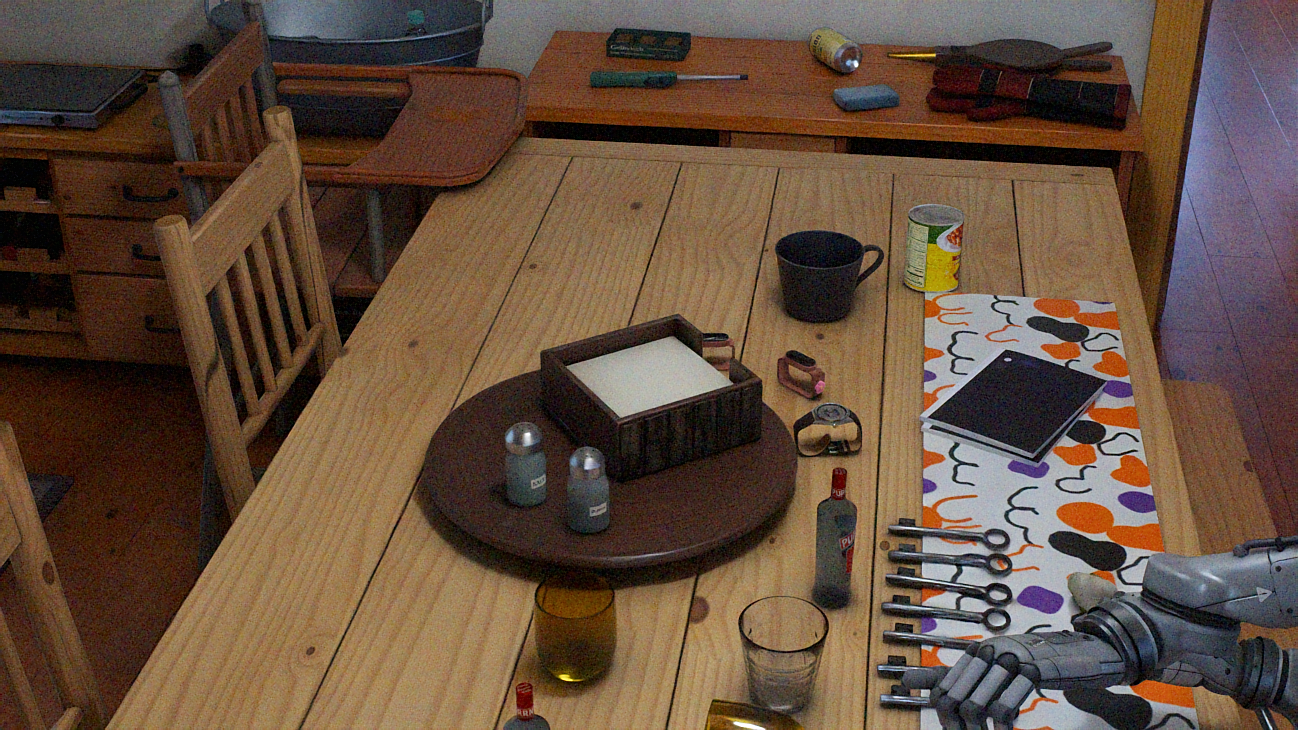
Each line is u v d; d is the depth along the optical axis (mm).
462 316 2290
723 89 3216
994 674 1233
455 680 1636
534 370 2162
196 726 1579
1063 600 1736
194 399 3595
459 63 3306
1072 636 1267
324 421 2055
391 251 2873
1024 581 1765
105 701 2755
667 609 1732
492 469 1891
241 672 1647
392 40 3204
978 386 2086
